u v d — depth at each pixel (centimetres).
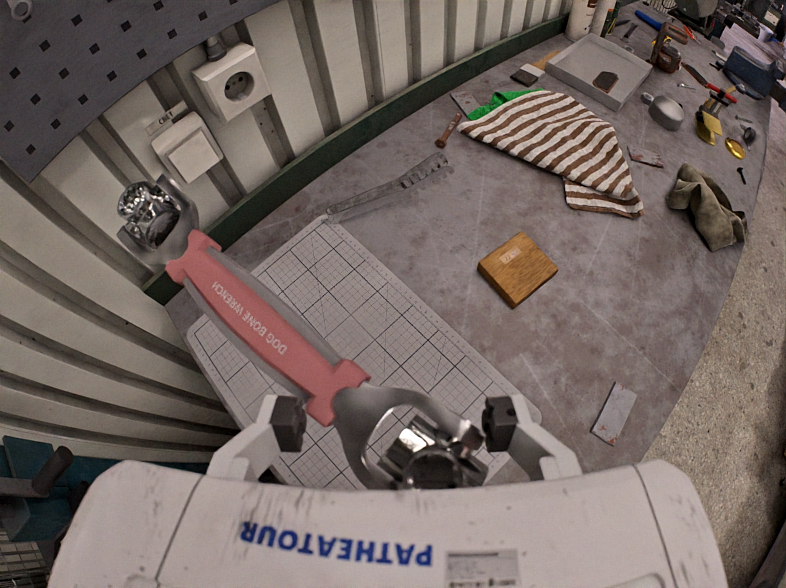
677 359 44.8
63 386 46.1
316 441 44.2
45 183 28.9
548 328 48.5
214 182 49.4
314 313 51.3
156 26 25.1
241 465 10.7
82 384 49.8
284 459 43.4
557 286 50.9
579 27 74.6
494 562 7.4
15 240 27.9
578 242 53.6
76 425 53.3
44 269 33.6
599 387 44.6
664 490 8.4
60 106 22.7
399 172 60.9
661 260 51.5
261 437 12.1
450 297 51.3
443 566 7.4
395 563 7.5
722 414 116.9
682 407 121.2
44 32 16.5
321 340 15.8
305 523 8.4
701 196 48.3
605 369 45.5
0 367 33.0
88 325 44.9
